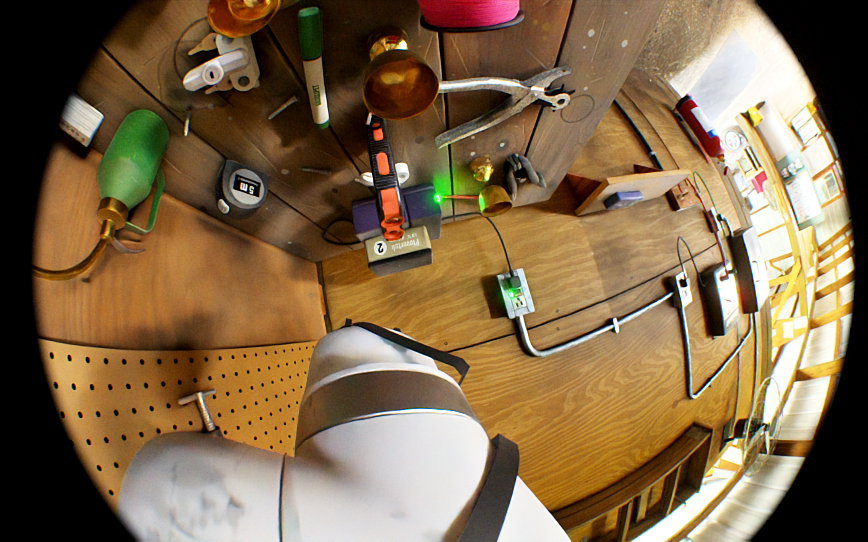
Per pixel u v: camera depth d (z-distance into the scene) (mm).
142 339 106
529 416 540
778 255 1677
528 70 201
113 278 75
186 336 179
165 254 165
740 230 570
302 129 211
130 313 95
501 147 348
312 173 290
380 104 146
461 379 100
